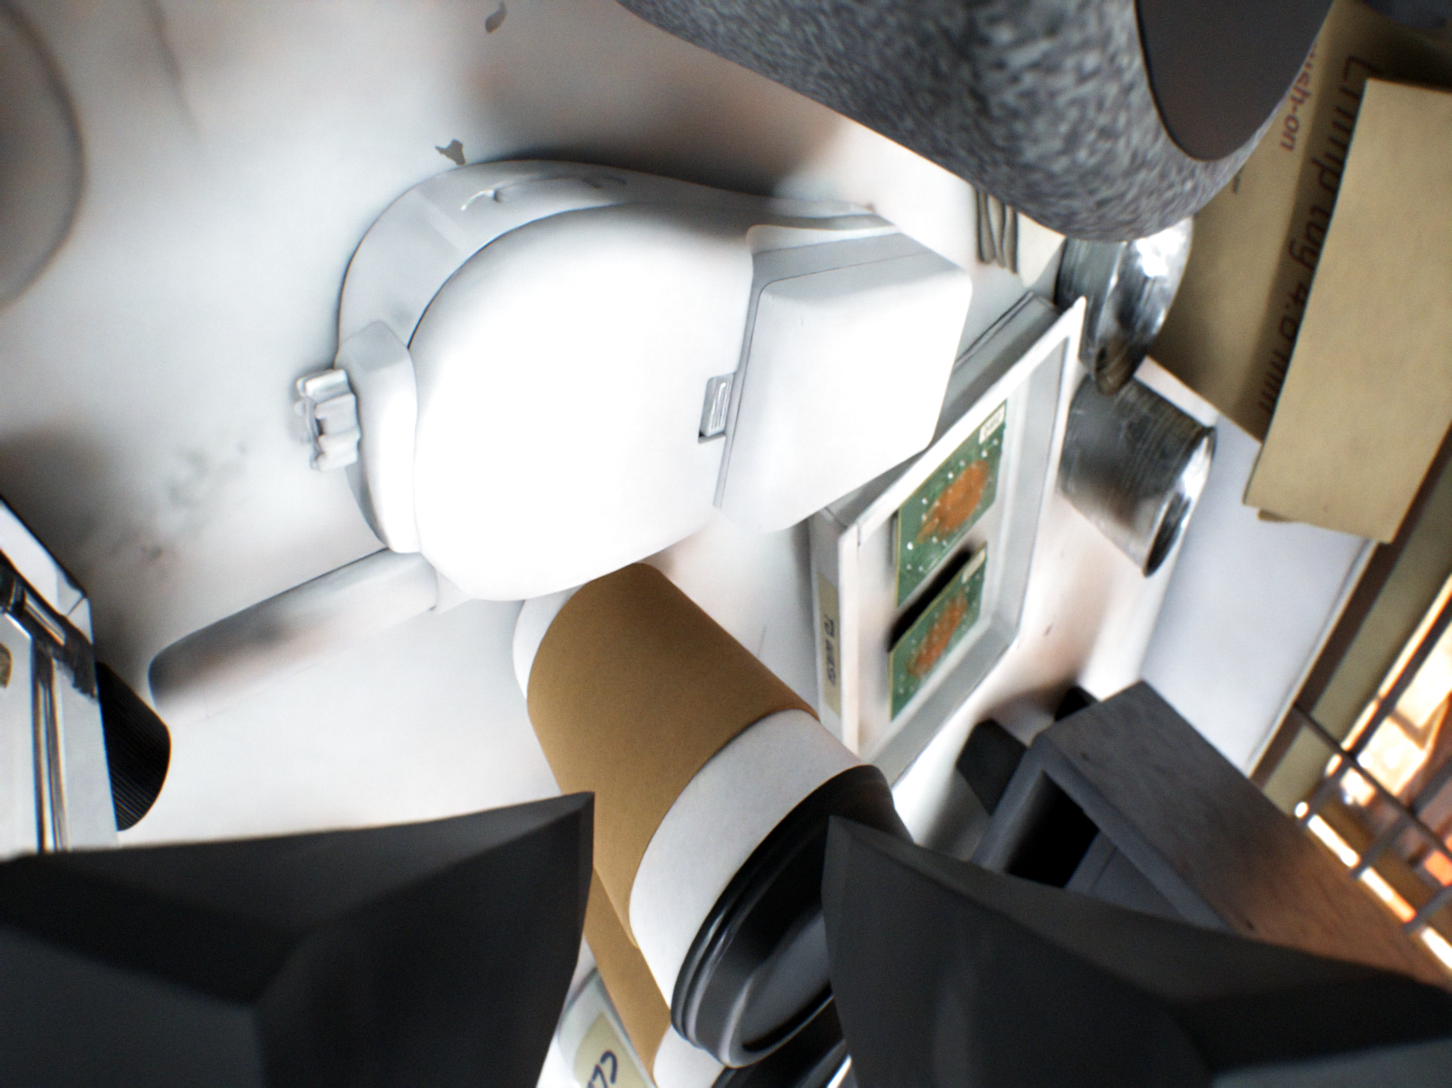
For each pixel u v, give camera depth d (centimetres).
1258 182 35.2
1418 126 24.7
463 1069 6.5
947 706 43.7
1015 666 56.1
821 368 16.9
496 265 12.9
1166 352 46.3
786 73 10.7
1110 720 57.8
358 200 14.2
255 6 11.4
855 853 9.9
